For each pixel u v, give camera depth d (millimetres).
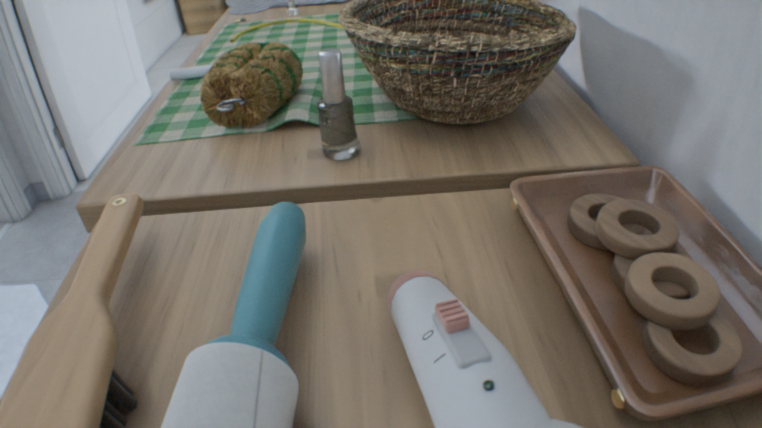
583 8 453
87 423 169
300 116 426
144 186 367
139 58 2547
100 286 228
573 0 473
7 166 1688
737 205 270
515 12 461
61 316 210
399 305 218
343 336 243
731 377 199
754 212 255
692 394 192
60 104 1797
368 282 272
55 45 1767
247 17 768
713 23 272
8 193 1705
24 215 1786
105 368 192
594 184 310
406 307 209
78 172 1959
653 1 334
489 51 336
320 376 224
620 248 252
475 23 483
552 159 366
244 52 457
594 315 234
